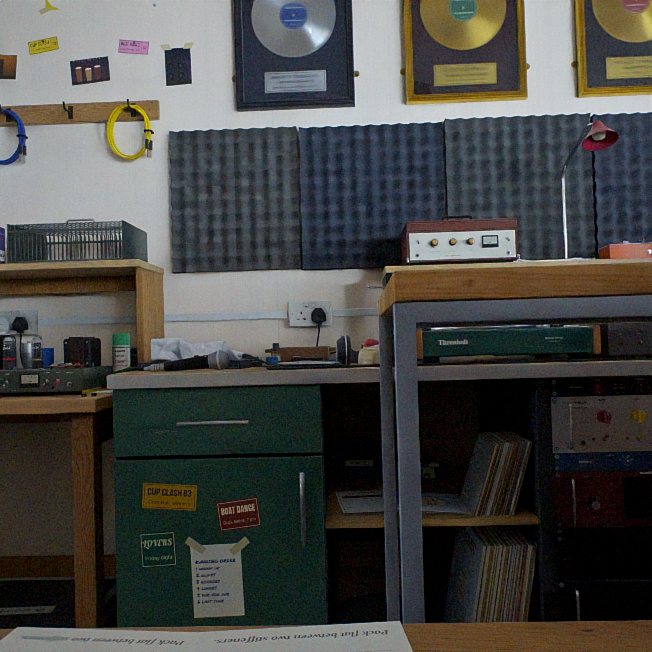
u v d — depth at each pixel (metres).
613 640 0.301
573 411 1.477
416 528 0.678
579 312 0.674
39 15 2.236
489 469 1.498
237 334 2.187
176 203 2.182
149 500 1.473
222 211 2.179
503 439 1.557
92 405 1.521
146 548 1.471
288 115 2.198
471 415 2.118
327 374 1.450
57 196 2.219
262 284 2.188
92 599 1.541
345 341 1.566
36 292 2.131
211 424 1.429
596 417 1.475
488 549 1.488
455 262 1.949
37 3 2.237
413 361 0.682
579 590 1.468
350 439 2.130
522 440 1.530
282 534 1.461
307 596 1.456
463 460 2.115
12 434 2.206
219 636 0.313
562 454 1.476
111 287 2.122
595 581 1.467
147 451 1.476
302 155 2.163
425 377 1.442
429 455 2.010
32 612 1.745
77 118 2.204
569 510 1.472
